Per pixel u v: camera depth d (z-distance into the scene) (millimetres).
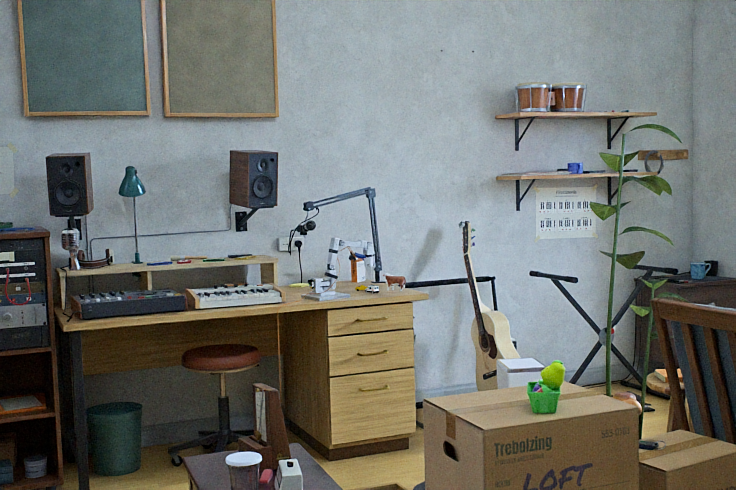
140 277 4339
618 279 5533
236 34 4449
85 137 4268
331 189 4767
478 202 5117
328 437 4102
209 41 4400
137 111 4289
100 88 4217
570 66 5298
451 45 4986
